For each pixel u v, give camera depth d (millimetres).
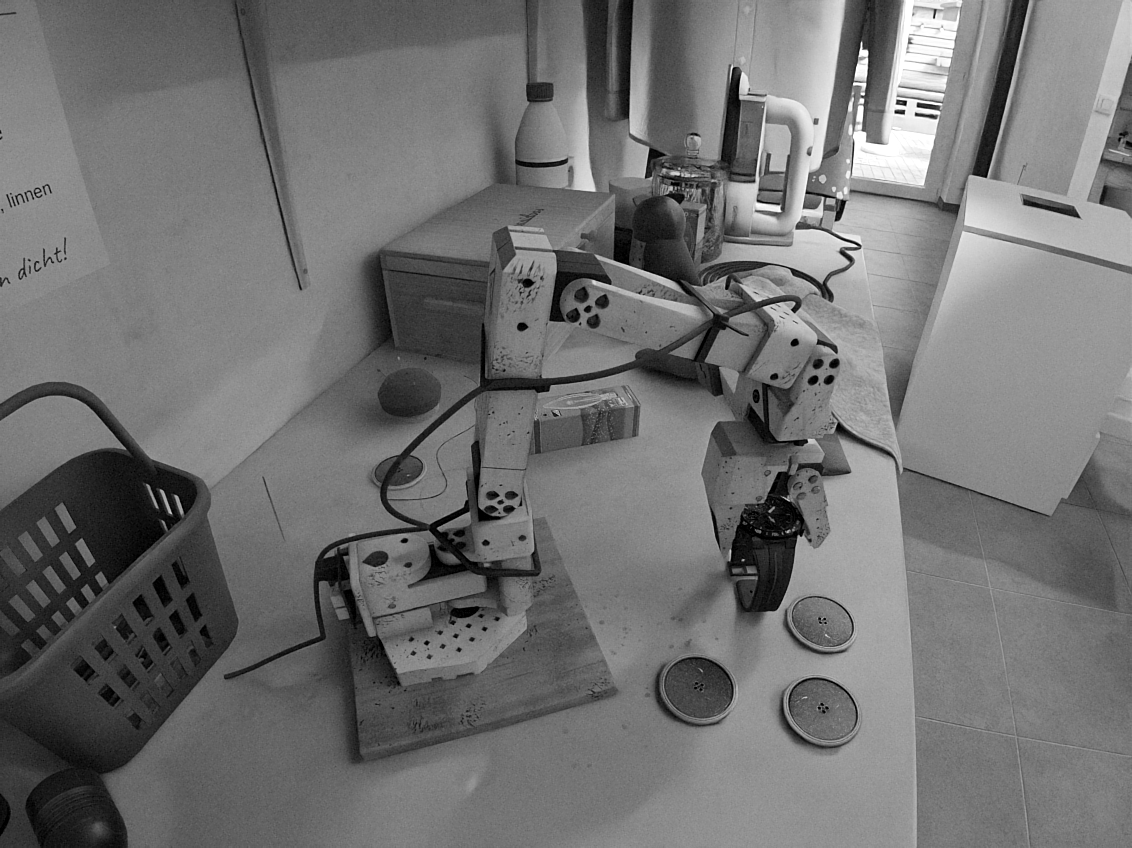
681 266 785
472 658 369
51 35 324
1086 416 1539
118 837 267
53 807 260
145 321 449
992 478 1787
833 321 797
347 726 358
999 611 1459
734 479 360
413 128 737
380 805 319
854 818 306
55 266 369
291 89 538
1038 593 1496
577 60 1200
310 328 639
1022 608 1460
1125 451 1989
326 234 633
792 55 1086
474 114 868
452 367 714
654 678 388
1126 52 2198
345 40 588
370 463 571
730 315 285
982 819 1038
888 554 470
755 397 358
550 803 322
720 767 337
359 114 637
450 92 796
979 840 1005
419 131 750
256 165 522
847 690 369
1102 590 1483
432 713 353
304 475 556
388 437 604
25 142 329
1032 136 3117
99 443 428
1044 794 1059
